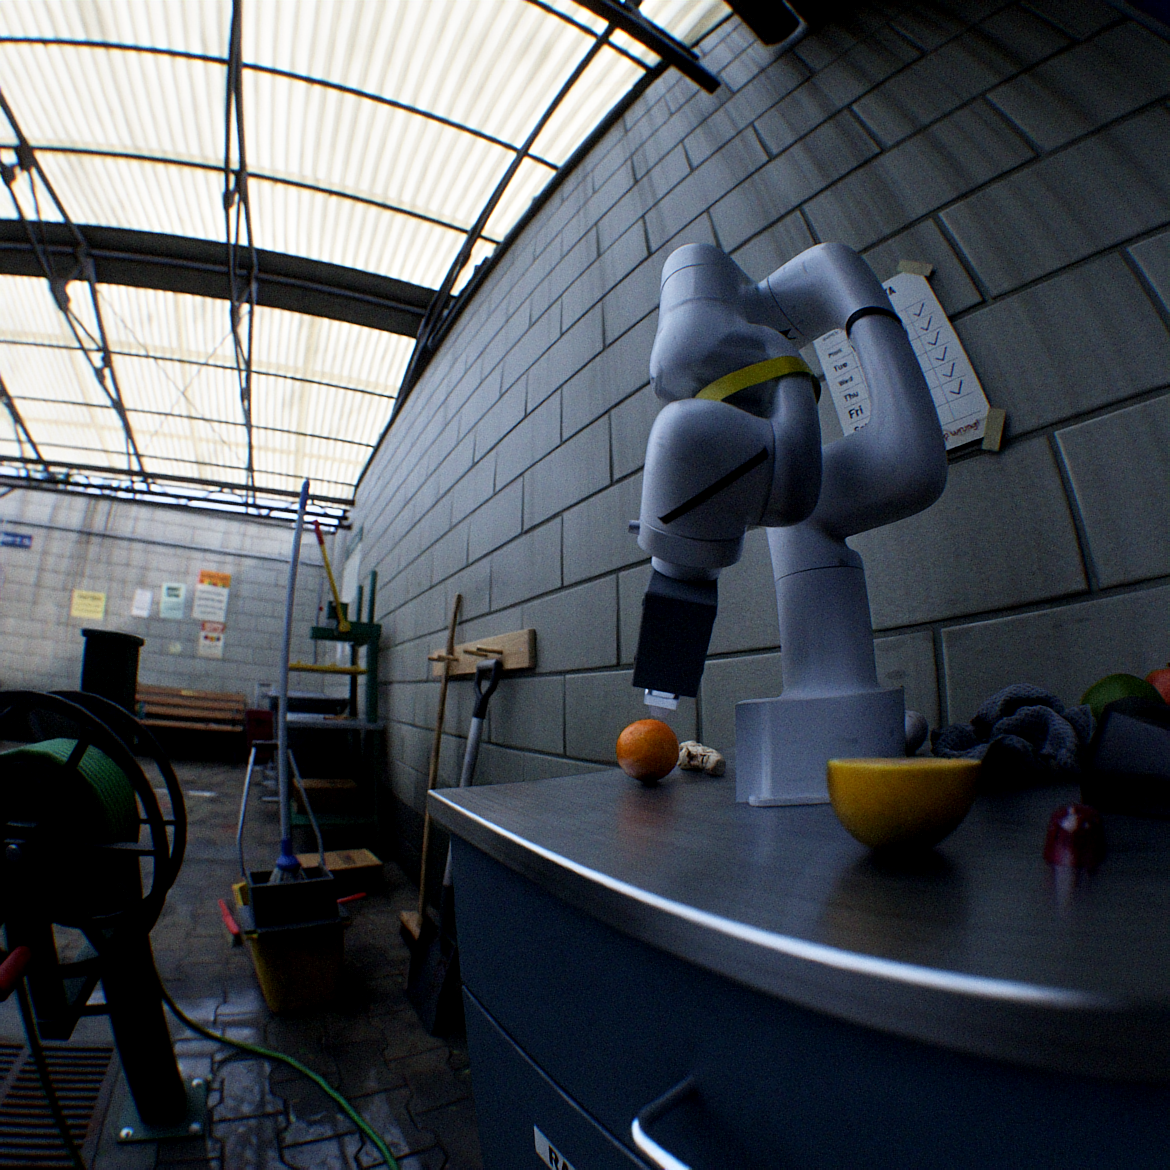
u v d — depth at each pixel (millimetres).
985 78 324
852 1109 86
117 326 2084
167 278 1955
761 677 673
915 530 502
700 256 342
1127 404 280
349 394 3371
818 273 320
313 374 3082
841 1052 98
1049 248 325
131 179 1199
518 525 1367
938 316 461
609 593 994
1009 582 397
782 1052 114
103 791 377
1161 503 254
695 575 319
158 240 1670
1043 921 80
